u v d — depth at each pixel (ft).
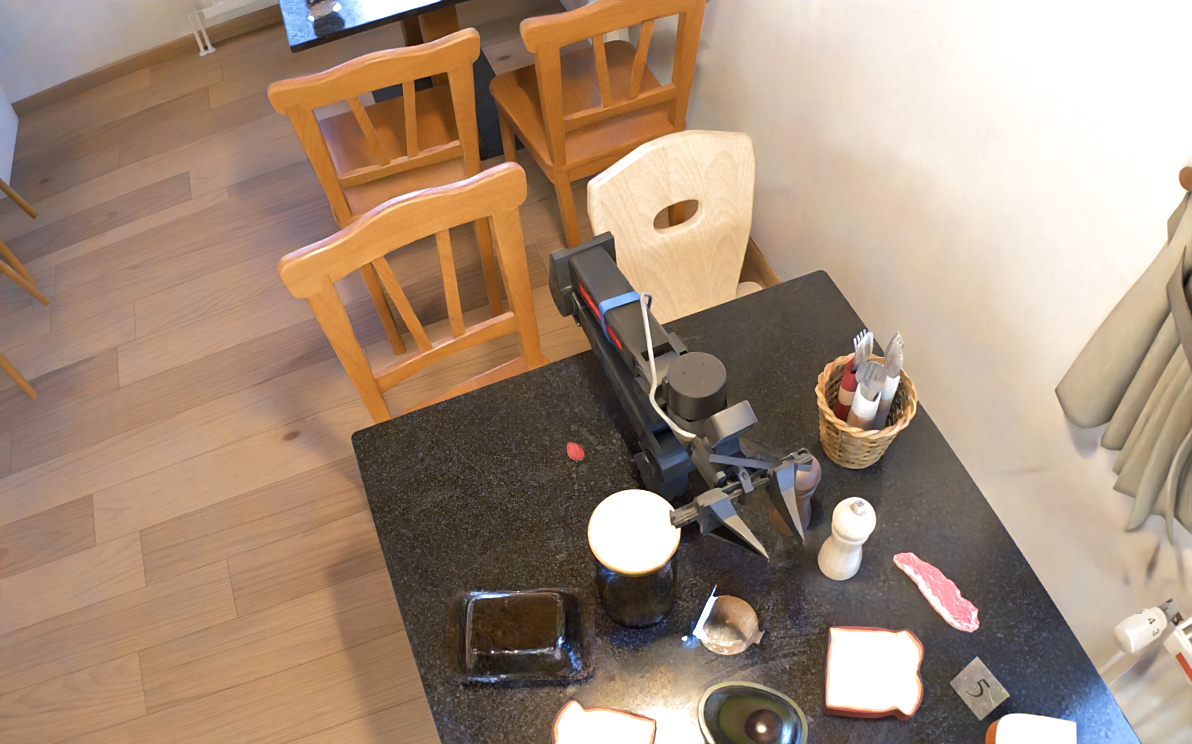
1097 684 3.489
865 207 6.049
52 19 10.052
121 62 10.876
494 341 7.948
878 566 3.908
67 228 9.302
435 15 7.913
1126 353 3.666
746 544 3.139
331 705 6.114
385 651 6.342
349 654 6.338
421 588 3.984
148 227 9.177
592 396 4.539
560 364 4.667
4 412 7.829
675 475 3.859
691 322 4.776
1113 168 3.733
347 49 10.830
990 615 3.726
